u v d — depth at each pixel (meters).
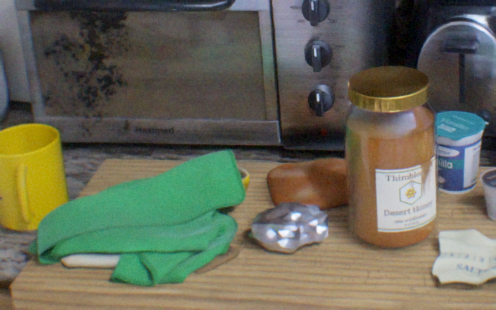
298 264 1.022
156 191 1.115
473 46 1.215
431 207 1.029
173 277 1.001
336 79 1.235
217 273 1.014
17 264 1.109
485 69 1.243
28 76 1.291
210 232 1.046
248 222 1.103
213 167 1.130
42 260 1.044
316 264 1.021
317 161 1.204
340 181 1.153
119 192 1.109
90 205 1.091
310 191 1.136
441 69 1.257
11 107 1.487
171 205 1.104
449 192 1.137
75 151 1.344
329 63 1.229
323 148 1.271
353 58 1.229
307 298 0.970
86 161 1.315
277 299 0.974
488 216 1.091
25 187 1.102
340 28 1.212
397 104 0.979
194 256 1.029
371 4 1.228
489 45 1.231
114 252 1.026
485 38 1.229
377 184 1.003
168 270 1.007
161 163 1.241
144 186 1.119
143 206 1.100
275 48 1.336
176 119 1.285
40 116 1.309
